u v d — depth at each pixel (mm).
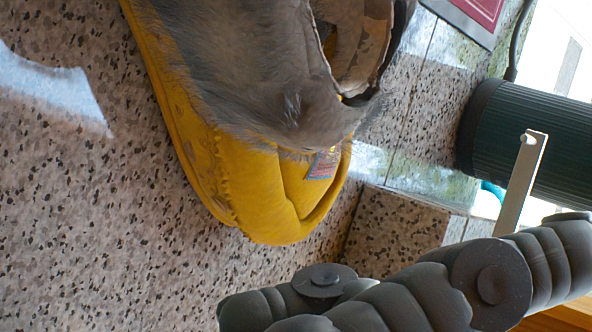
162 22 356
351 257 636
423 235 615
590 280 183
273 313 207
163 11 350
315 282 211
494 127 730
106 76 409
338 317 165
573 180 703
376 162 647
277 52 352
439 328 167
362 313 165
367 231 633
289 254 586
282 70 360
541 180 718
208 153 442
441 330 167
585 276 182
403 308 167
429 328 167
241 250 539
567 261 180
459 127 747
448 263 173
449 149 745
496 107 734
